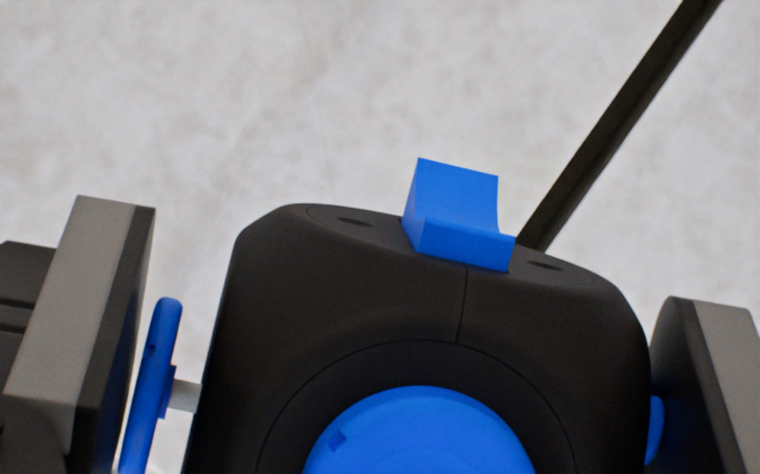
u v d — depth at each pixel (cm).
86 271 14.7
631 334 15.6
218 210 32.6
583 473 14.8
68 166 32.3
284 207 16.2
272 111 32.5
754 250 33.1
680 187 33.0
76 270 14.7
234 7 32.3
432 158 32.7
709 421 14.4
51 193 32.4
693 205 33.0
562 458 14.8
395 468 14.2
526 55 32.6
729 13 32.7
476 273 14.9
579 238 32.9
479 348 14.6
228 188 32.5
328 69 32.5
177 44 32.3
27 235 32.4
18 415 12.5
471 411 14.2
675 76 32.8
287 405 14.6
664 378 16.1
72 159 32.3
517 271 15.6
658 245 33.0
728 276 33.1
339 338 14.6
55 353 13.5
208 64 32.3
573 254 32.9
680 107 32.8
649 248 33.0
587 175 34.0
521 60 32.6
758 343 15.7
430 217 15.2
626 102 34.7
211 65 32.3
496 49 32.6
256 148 32.5
